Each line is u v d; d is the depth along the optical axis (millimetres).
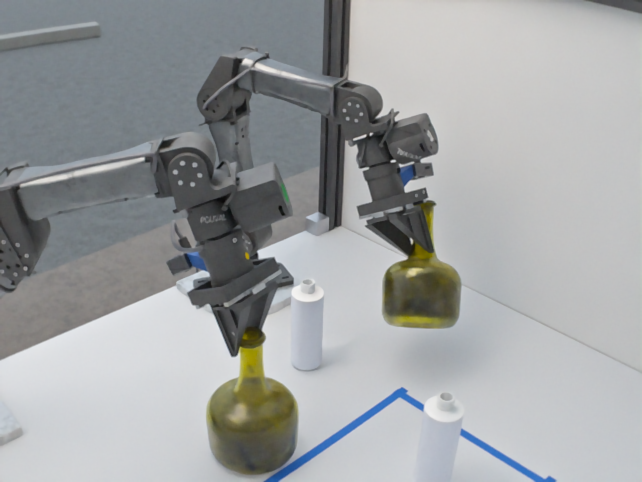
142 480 953
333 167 1553
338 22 1402
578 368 1192
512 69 1190
